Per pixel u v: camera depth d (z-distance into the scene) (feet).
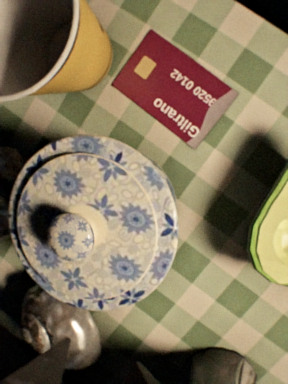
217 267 0.958
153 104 0.930
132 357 1.064
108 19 0.929
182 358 1.024
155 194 0.690
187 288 0.987
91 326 0.949
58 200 0.712
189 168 0.937
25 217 0.744
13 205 0.772
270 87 0.858
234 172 0.910
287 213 0.783
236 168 0.908
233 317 0.968
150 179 0.689
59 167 0.709
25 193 0.739
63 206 0.710
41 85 0.619
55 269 0.742
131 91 0.939
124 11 0.915
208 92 0.892
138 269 0.701
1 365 1.189
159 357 1.042
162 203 0.690
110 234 0.694
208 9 0.864
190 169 0.937
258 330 0.956
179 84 0.906
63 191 0.707
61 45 0.955
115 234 0.693
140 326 1.041
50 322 0.920
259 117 0.875
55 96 0.997
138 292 0.731
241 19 0.849
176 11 0.884
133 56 0.923
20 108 1.029
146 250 0.691
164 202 0.689
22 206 0.745
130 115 0.954
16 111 1.034
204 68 0.885
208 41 0.877
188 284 0.985
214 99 0.891
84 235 0.643
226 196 0.924
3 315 1.160
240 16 0.849
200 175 0.933
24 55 0.882
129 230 0.687
